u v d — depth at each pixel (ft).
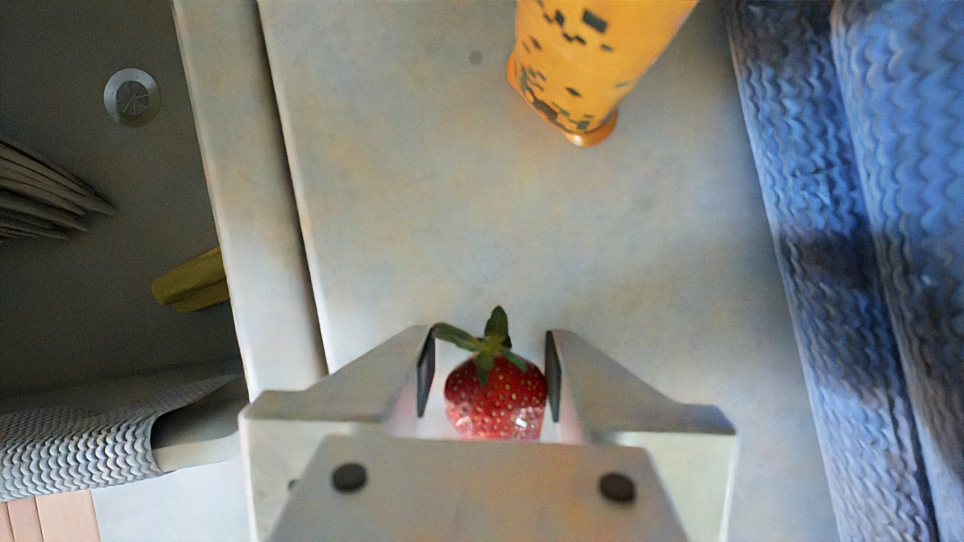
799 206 0.506
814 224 0.496
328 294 0.641
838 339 0.494
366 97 0.627
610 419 0.361
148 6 1.918
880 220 0.413
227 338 1.956
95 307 1.983
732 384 0.615
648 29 0.301
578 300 0.622
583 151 0.614
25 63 1.957
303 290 0.664
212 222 1.940
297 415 0.365
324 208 0.637
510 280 0.626
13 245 1.992
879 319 0.467
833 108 0.476
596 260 0.619
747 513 0.621
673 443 0.355
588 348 0.536
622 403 0.382
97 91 1.944
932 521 0.465
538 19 0.370
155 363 1.978
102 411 1.341
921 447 0.466
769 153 0.529
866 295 0.471
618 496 0.280
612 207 0.615
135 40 1.927
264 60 0.663
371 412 0.366
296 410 0.367
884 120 0.402
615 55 0.343
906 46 0.386
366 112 0.628
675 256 0.613
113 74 1.938
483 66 0.617
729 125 0.602
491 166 0.622
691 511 0.367
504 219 0.623
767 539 0.621
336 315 0.642
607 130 0.589
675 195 0.610
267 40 0.636
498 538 0.256
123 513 3.919
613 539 0.256
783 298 0.607
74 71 1.946
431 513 0.272
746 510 0.621
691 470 0.359
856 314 0.476
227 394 1.262
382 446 0.328
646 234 0.614
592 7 0.300
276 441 0.368
